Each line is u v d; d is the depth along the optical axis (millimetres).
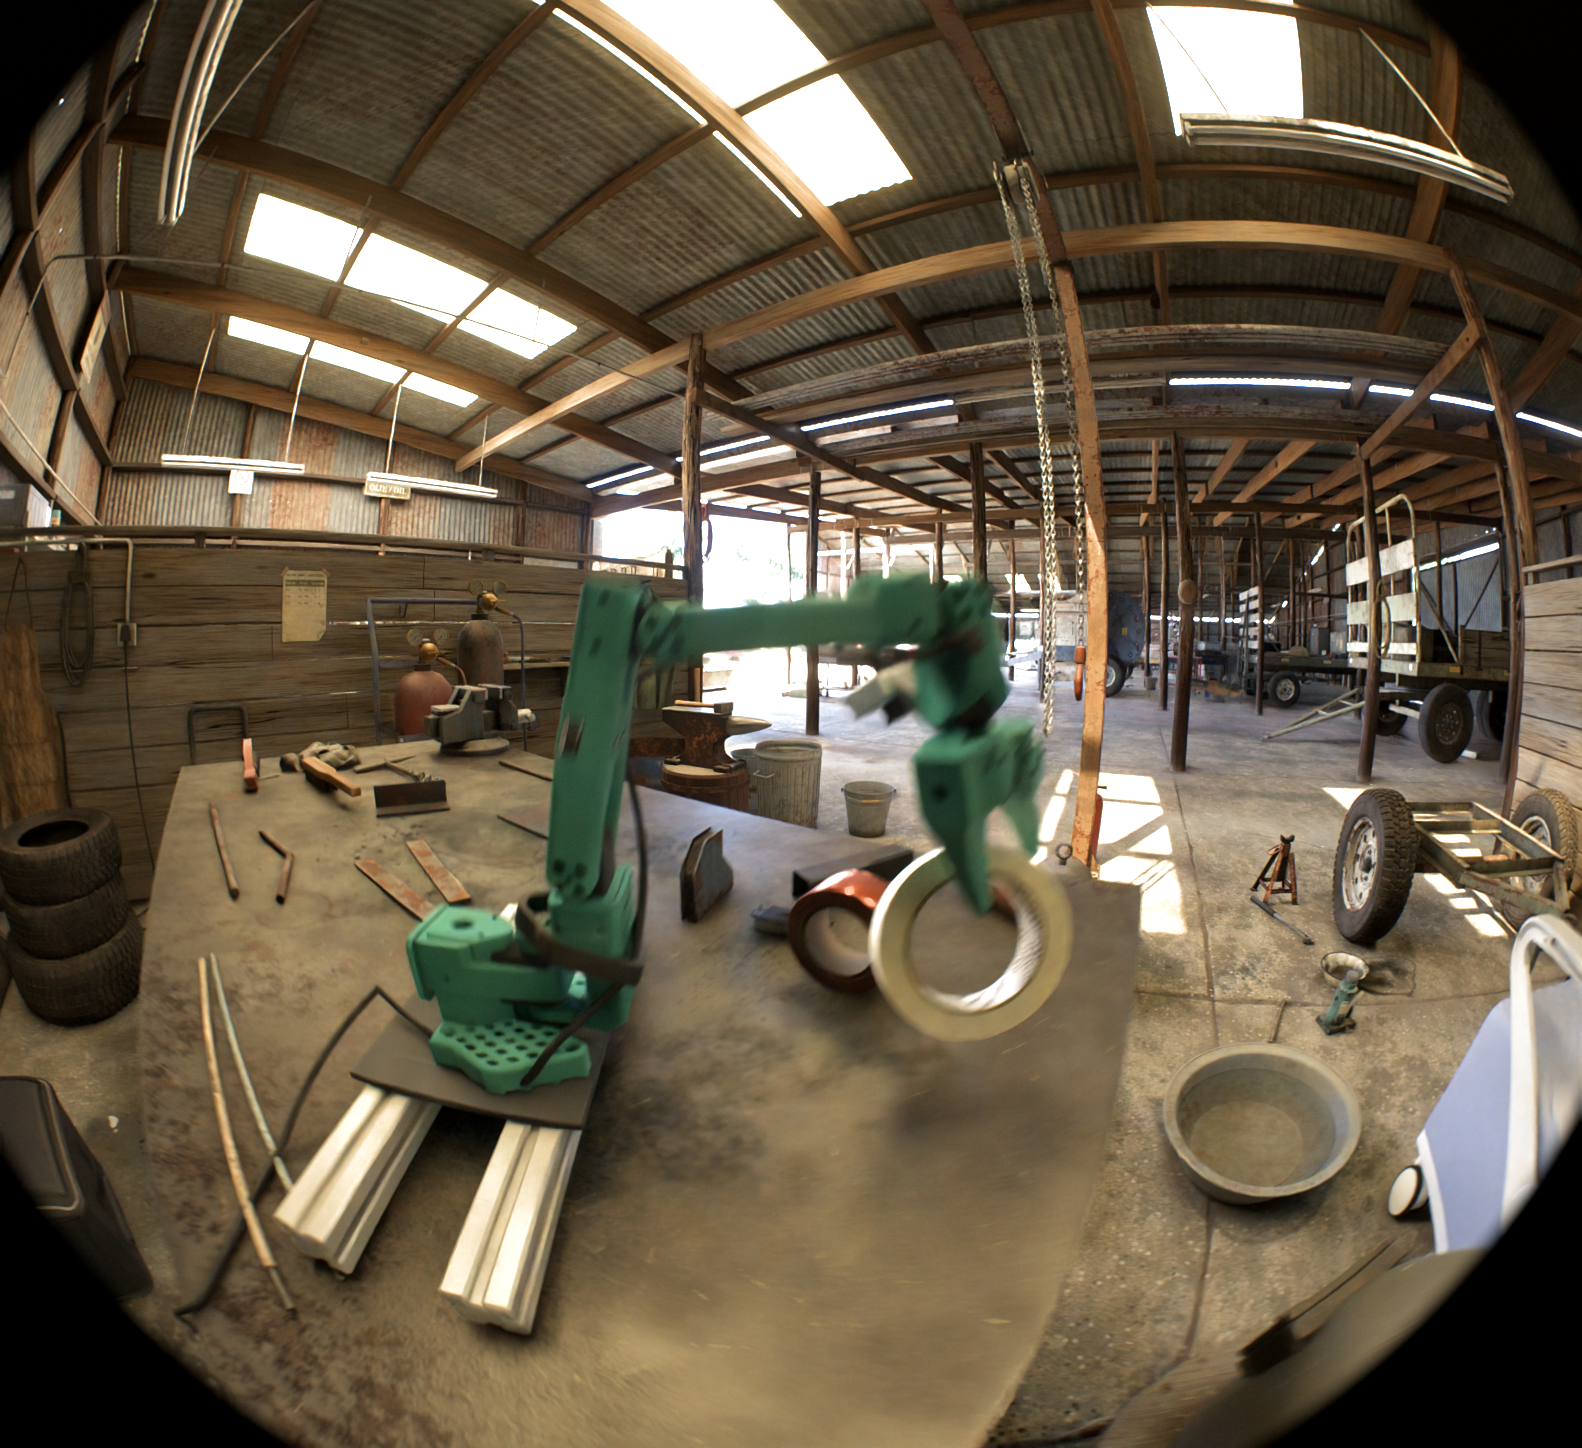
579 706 230
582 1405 63
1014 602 13586
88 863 659
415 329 3760
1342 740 4468
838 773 4387
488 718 1212
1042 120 1704
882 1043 321
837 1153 225
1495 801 1653
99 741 1024
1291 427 2906
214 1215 68
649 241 3032
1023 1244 146
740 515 10756
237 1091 158
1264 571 16829
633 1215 175
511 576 2713
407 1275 101
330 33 767
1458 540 5007
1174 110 1310
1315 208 1386
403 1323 74
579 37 1366
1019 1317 105
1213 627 23105
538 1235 137
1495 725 2968
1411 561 3024
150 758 1233
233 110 861
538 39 1326
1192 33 802
